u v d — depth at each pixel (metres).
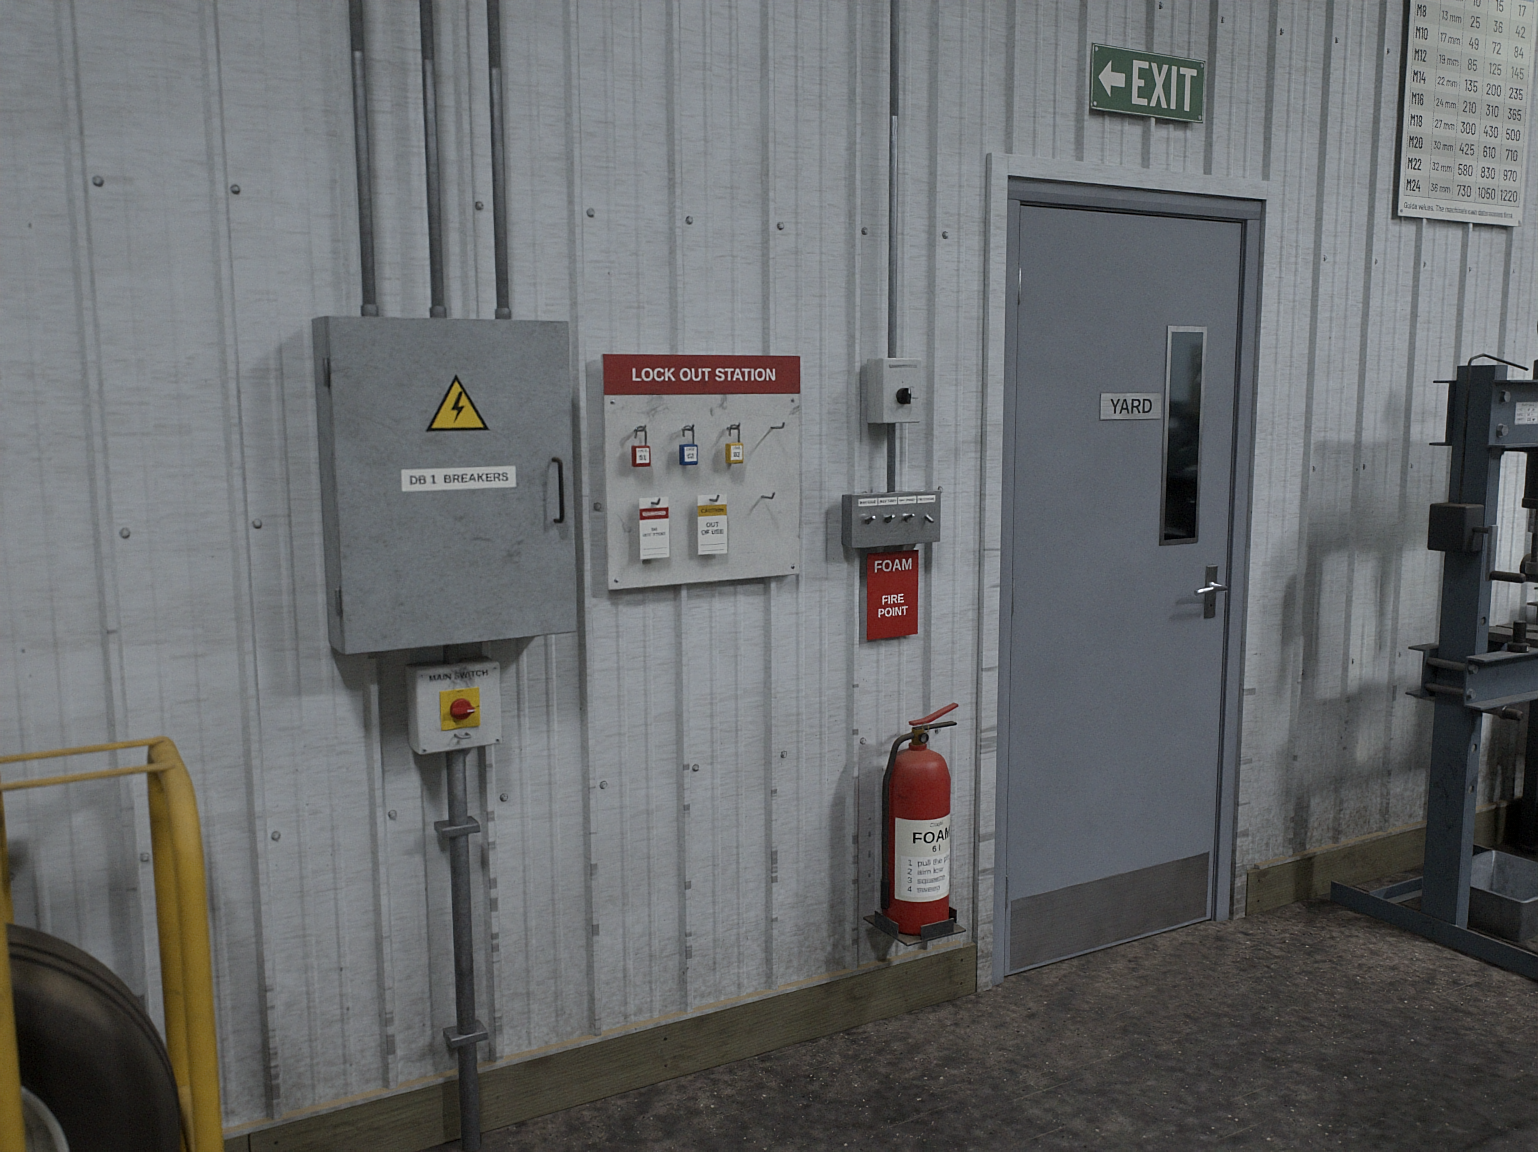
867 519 3.097
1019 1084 3.054
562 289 2.748
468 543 2.549
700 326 2.912
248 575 2.496
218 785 2.532
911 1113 2.934
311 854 2.634
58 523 2.345
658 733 2.982
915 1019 3.372
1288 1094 3.004
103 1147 2.093
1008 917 3.579
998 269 3.266
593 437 2.821
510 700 2.800
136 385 2.380
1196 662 3.818
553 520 2.628
